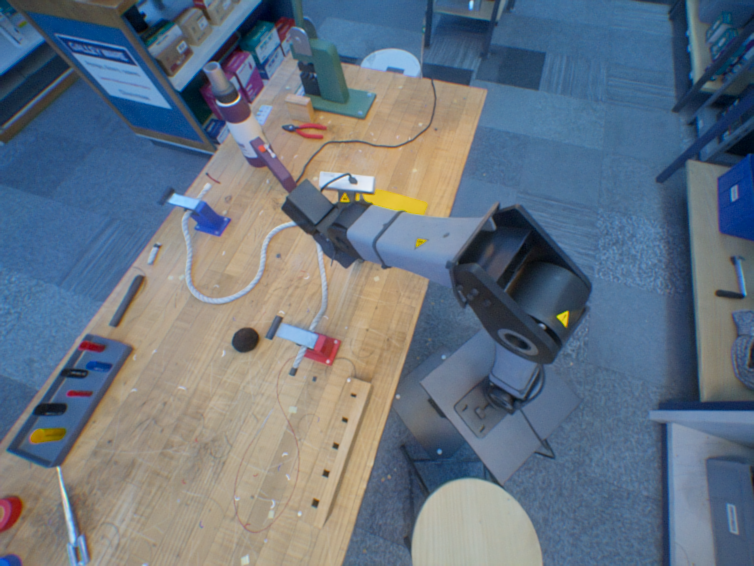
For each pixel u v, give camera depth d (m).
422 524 0.754
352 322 0.698
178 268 0.766
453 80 2.357
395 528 1.251
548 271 0.260
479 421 0.565
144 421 0.625
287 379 0.651
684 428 1.295
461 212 1.869
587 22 2.626
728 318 1.363
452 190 0.842
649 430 1.370
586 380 1.462
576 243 1.762
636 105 2.203
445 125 0.943
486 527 0.749
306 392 0.640
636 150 2.032
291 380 0.650
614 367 1.482
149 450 0.604
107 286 1.730
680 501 1.194
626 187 1.913
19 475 0.592
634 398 1.424
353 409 0.555
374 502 1.289
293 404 0.631
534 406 0.582
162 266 0.770
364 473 0.578
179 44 1.588
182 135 1.900
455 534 0.745
